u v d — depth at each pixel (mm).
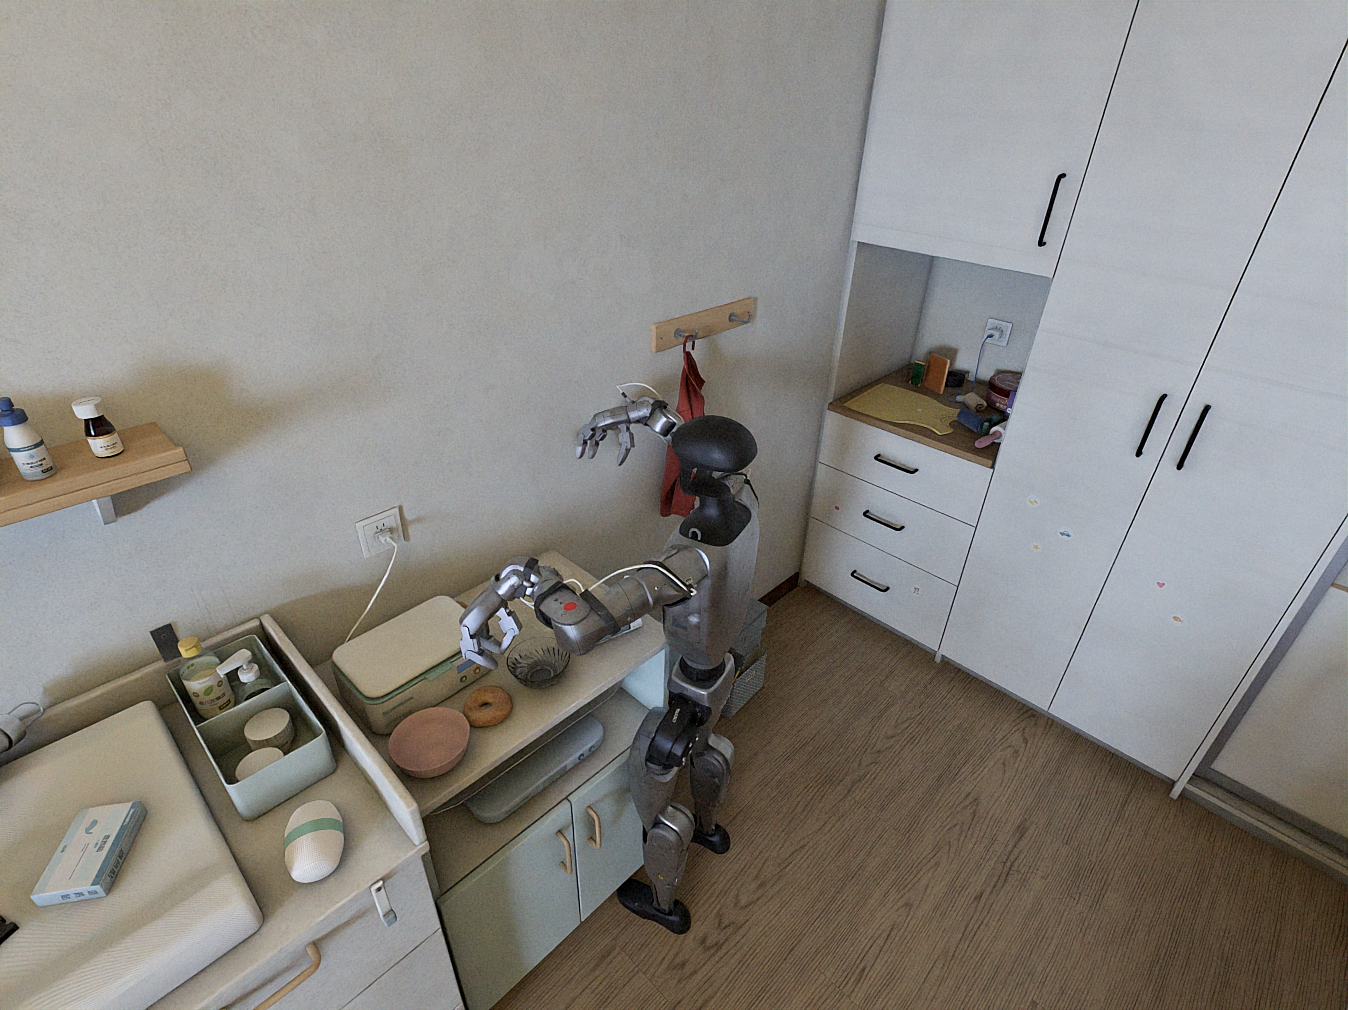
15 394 902
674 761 1371
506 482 1557
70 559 1016
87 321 926
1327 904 1818
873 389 2529
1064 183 1708
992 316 2510
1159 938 1734
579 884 1584
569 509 1738
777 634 2640
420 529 1439
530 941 1522
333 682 1324
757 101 1663
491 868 1306
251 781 963
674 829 1526
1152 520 1843
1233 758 1967
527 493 1615
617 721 1602
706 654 1295
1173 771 2048
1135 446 1808
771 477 2407
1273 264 1494
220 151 959
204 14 893
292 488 1212
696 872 1845
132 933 796
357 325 1185
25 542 970
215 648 1184
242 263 1029
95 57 837
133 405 999
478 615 1157
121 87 863
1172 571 1854
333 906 896
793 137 1806
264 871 932
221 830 980
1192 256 1585
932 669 2505
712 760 1686
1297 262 1467
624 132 1424
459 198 1228
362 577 1383
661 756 1373
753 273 1903
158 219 939
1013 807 2036
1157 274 1643
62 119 837
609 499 1833
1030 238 1804
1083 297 1768
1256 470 1646
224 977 823
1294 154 1412
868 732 2256
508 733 1234
